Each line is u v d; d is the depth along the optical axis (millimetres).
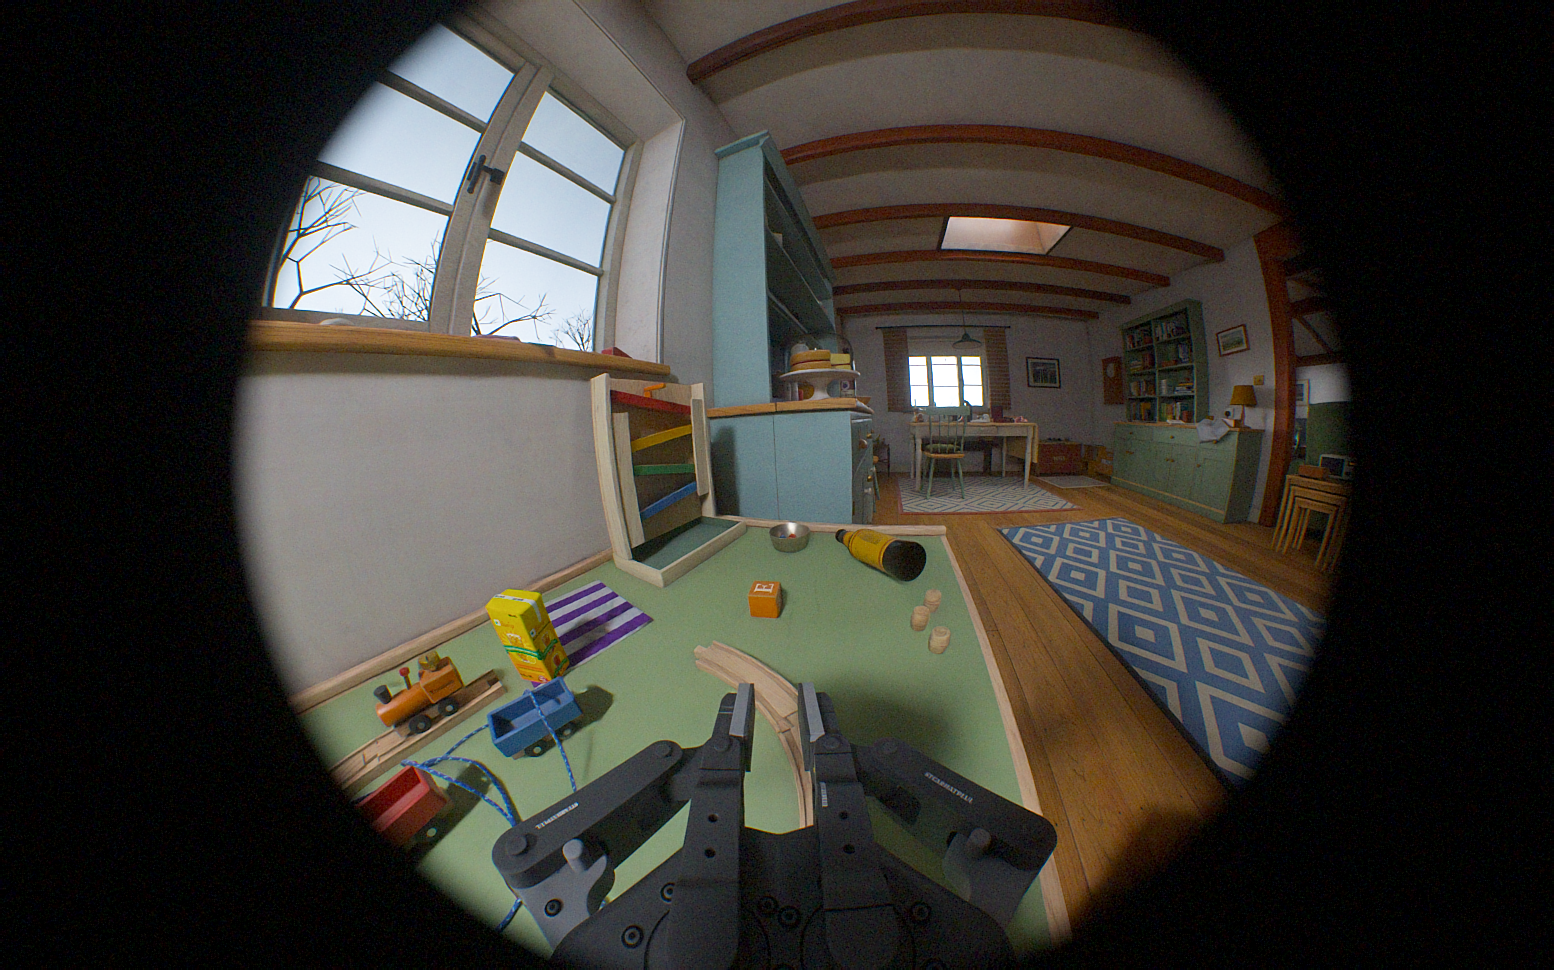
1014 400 3325
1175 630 368
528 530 347
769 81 572
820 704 89
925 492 2824
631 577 434
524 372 339
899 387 3805
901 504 2499
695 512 675
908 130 785
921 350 3800
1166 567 662
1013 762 99
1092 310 2327
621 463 439
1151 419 1650
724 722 76
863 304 3482
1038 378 3128
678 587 415
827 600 379
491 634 212
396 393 146
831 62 477
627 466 452
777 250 973
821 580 437
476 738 84
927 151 925
